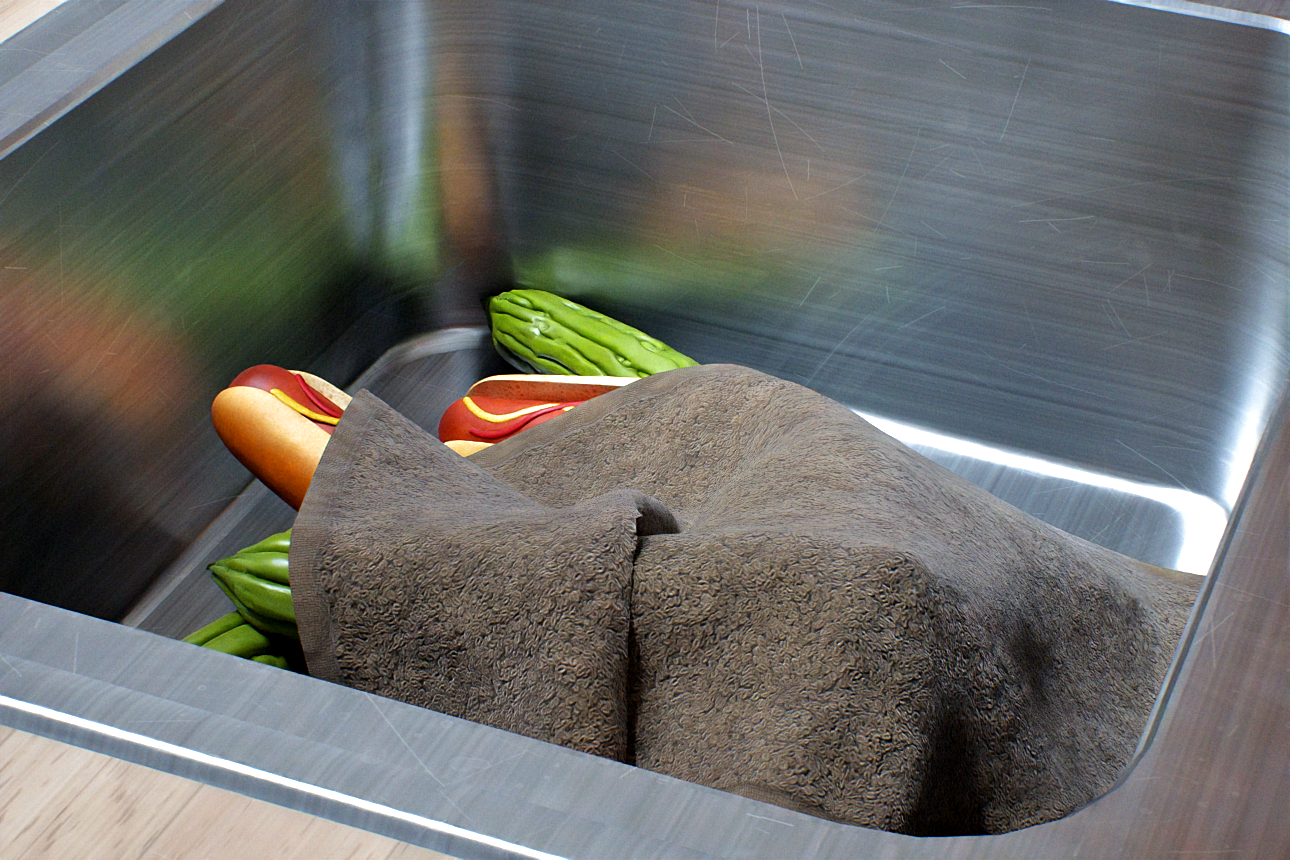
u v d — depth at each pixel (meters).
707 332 1.021
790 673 0.719
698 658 0.730
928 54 0.947
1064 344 0.972
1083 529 0.956
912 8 0.942
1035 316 0.971
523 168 1.021
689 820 0.541
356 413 0.833
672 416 0.902
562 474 0.908
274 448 0.825
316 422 0.835
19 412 0.810
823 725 0.707
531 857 0.528
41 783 0.546
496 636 0.737
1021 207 0.957
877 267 0.986
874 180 0.973
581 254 1.027
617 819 0.540
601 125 1.002
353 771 0.546
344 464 0.808
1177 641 0.891
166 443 0.894
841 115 0.967
